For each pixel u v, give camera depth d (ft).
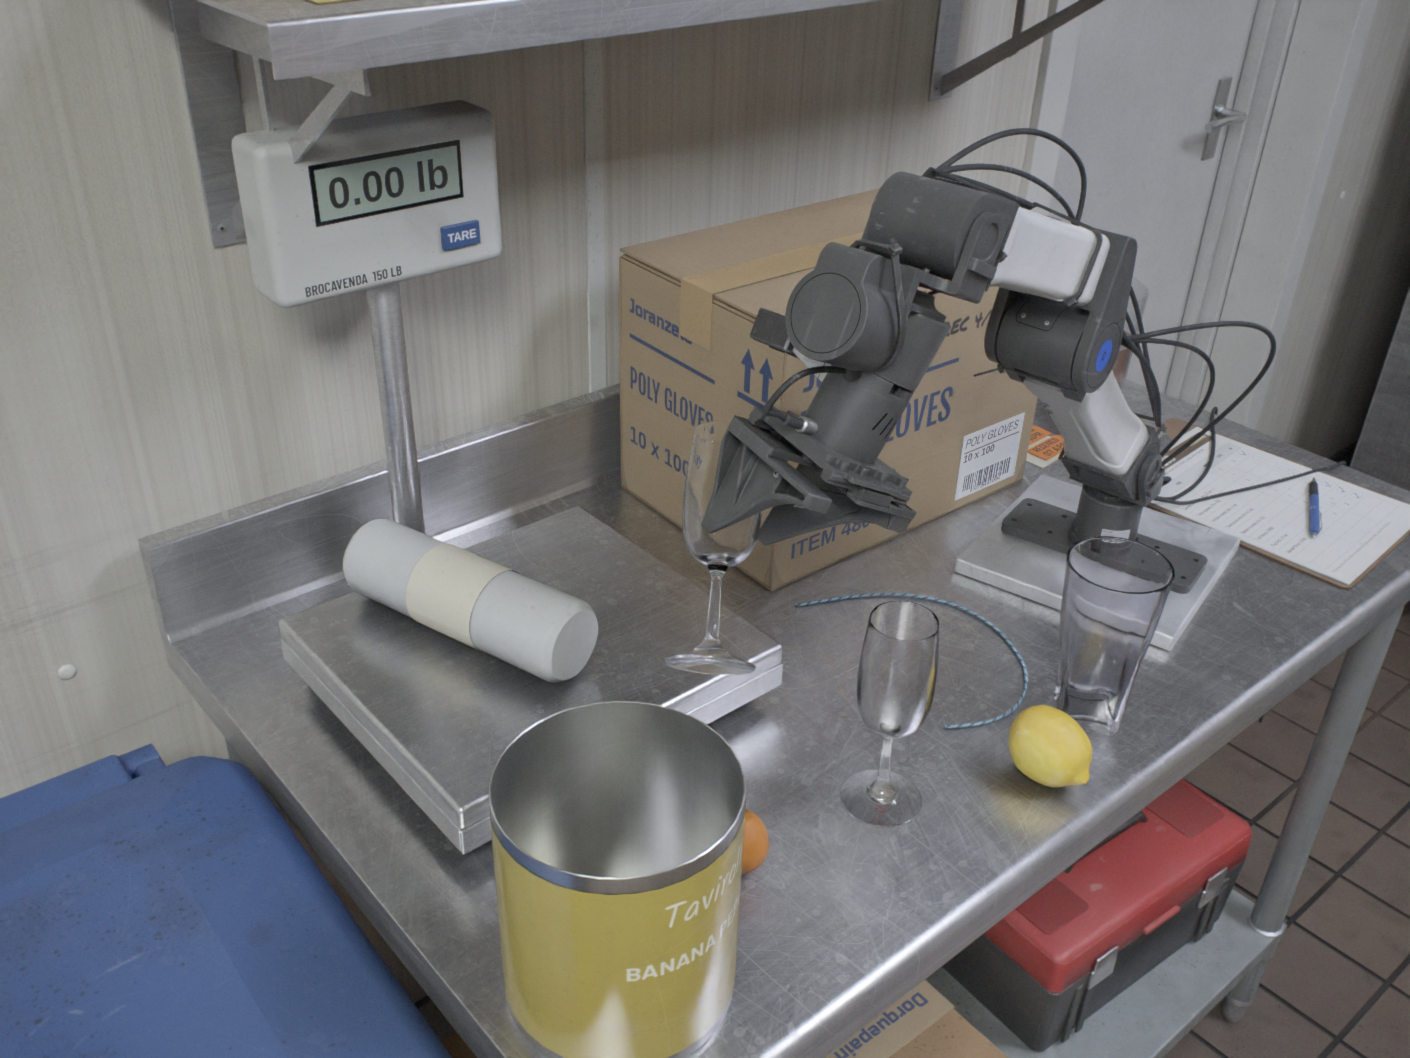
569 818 2.912
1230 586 4.288
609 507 4.617
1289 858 5.595
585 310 4.618
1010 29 5.500
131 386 3.648
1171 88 7.481
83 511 3.710
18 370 3.429
